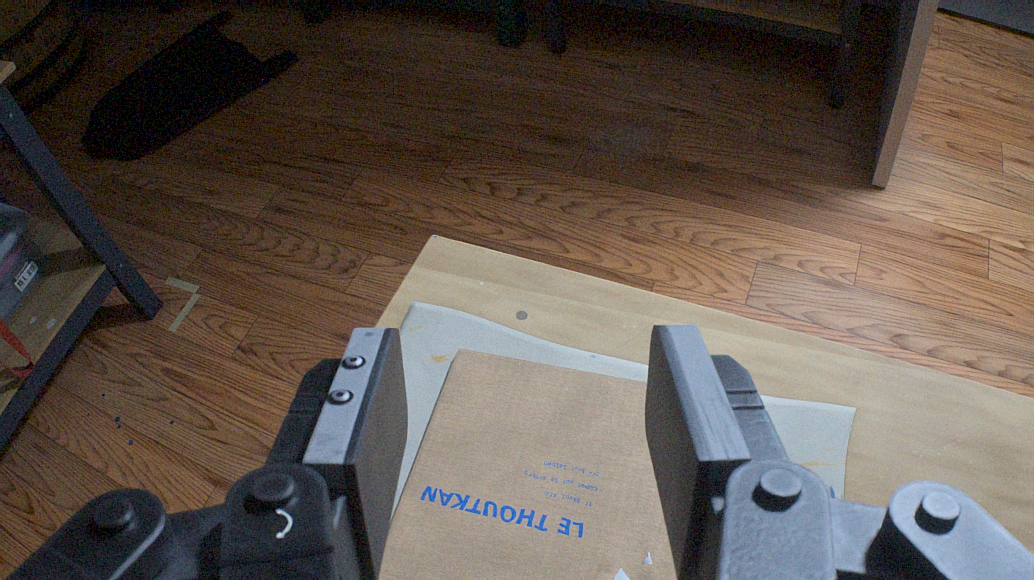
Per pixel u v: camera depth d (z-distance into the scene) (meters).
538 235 1.822
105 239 1.625
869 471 0.509
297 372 1.679
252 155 2.167
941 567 0.067
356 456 0.089
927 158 1.806
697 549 0.093
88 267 1.648
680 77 2.109
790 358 0.576
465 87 2.207
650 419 0.123
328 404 0.099
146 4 2.949
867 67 2.049
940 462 0.502
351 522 0.091
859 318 1.558
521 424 0.570
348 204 1.978
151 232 2.037
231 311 1.815
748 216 1.769
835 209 1.746
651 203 1.834
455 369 0.607
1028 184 1.709
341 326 1.740
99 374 1.755
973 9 2.186
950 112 1.899
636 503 0.520
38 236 1.753
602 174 1.915
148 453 1.598
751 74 2.082
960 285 1.565
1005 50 2.042
